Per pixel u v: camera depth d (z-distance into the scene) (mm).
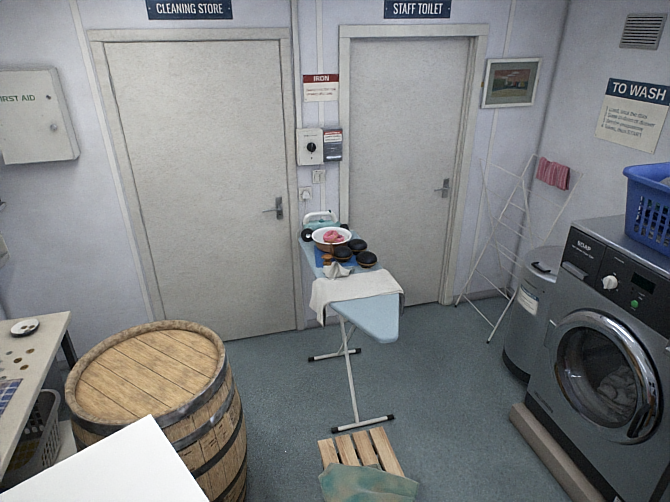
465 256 3505
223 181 2730
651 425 1726
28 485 1165
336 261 2520
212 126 2568
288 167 2786
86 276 2769
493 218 3409
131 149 2509
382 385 2874
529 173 3308
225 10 2320
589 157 2796
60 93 2251
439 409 2694
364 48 2650
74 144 2366
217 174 2701
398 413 2669
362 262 2405
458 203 3246
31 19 2130
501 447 2453
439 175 3178
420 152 3056
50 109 2205
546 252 2705
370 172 3025
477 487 2244
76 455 1245
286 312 3296
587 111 2765
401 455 2411
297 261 3105
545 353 2318
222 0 2297
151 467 1211
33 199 2490
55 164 2439
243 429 1982
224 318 3176
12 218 2505
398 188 3138
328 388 2853
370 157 2975
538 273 2535
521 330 2739
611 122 2604
